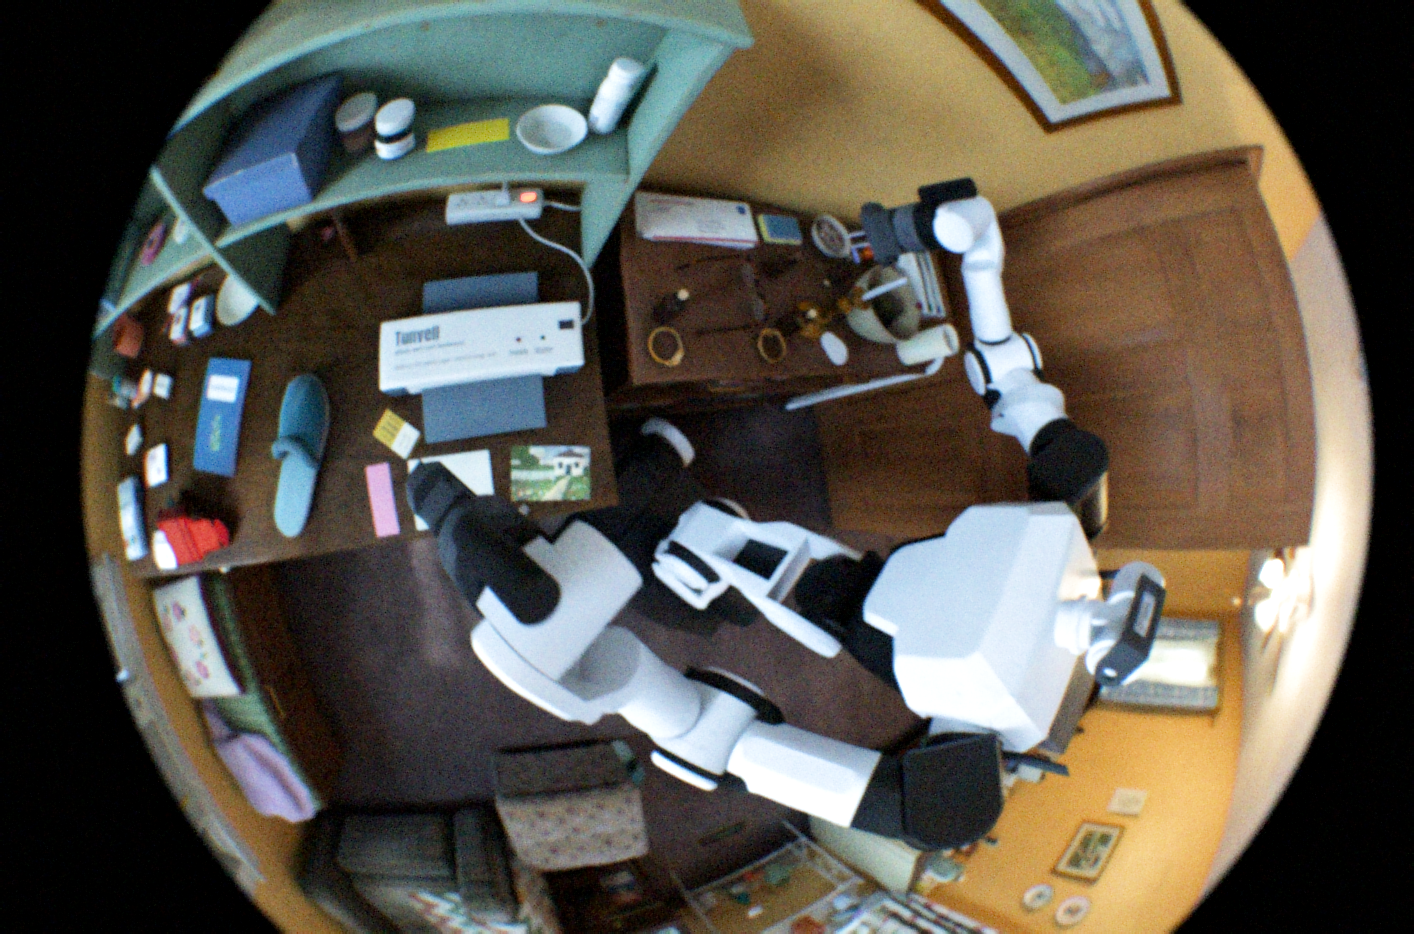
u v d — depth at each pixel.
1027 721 0.289
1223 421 0.489
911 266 0.955
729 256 0.761
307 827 0.487
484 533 0.243
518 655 0.227
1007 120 0.496
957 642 0.343
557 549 0.272
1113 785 1.198
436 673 1.105
